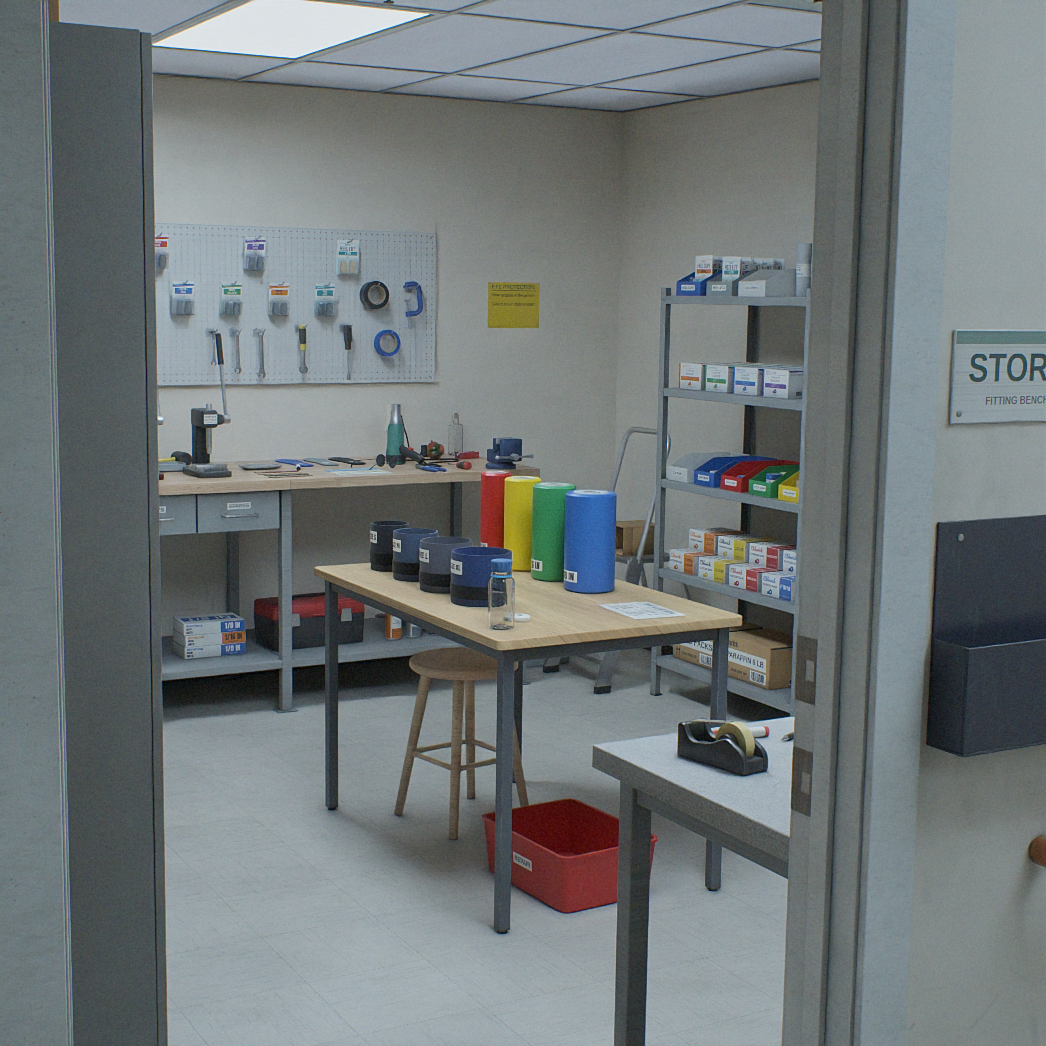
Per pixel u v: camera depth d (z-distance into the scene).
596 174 7.361
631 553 6.753
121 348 2.666
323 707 6.316
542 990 3.766
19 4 1.332
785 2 4.622
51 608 1.408
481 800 5.180
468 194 7.063
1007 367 1.936
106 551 2.697
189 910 4.220
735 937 4.097
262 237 6.562
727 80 6.282
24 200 1.354
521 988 3.775
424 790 5.276
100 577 2.698
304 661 6.252
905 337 1.840
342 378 6.864
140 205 2.651
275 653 6.335
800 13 4.801
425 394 7.085
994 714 1.918
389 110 6.835
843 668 1.926
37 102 1.349
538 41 5.407
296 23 5.121
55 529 1.414
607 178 7.392
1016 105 1.895
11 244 1.353
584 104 7.139
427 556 4.565
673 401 7.158
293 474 6.213
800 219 6.334
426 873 4.518
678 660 6.504
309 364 6.784
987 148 1.882
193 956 3.929
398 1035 3.526
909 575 1.889
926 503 1.887
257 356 6.669
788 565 5.986
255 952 3.958
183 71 6.272
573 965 3.910
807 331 5.619
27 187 1.354
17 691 1.403
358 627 6.546
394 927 4.128
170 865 4.550
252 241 6.547
